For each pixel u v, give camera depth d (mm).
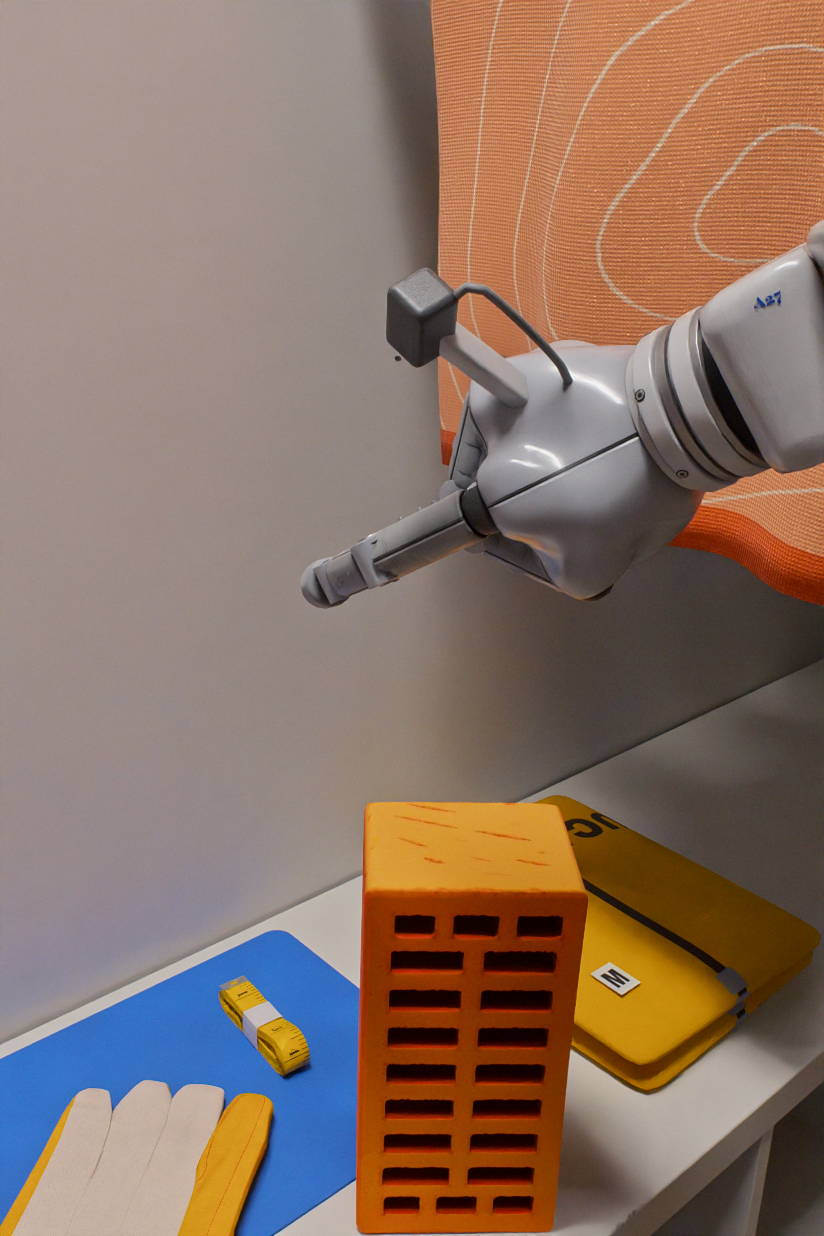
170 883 924
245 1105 775
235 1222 691
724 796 1211
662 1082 818
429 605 1030
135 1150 739
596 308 622
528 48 643
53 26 679
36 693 797
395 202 879
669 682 1330
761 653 1453
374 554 436
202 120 757
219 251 793
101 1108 778
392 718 1040
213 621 878
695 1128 791
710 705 1406
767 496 583
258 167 794
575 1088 823
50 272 720
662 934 910
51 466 757
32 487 752
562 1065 661
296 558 914
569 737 1230
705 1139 782
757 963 889
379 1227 705
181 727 887
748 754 1299
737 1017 879
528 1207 709
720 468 389
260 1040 843
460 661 1079
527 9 637
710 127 558
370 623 988
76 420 759
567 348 412
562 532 404
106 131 718
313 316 859
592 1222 719
